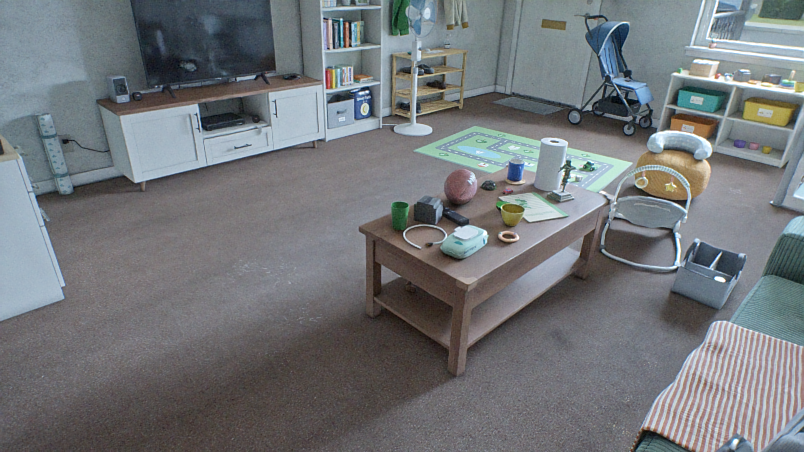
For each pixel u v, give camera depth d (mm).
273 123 3839
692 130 4614
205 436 1673
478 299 1854
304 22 4125
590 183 3743
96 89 3307
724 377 1345
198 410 1768
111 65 3319
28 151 3165
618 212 3147
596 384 1938
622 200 2762
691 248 2511
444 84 5257
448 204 2285
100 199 3253
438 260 1850
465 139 4593
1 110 2998
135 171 3249
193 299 2338
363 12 4512
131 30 3329
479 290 1835
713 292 2380
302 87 3913
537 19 5718
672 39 4803
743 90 4459
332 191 3480
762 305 1659
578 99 5641
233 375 1921
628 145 4603
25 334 2090
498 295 2238
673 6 4713
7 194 2018
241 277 2511
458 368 1934
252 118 3811
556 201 2351
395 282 2304
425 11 4248
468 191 2192
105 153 3481
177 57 3390
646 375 1990
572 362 2042
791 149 4248
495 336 2171
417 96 5012
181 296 2356
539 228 2102
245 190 3449
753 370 1374
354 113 4646
